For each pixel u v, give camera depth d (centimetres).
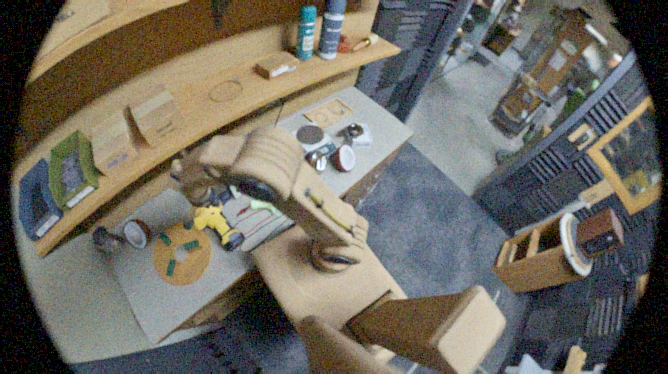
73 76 25.4
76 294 29.7
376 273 53.9
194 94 50.9
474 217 193.1
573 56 195.5
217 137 25.8
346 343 15.5
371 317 43.4
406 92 192.2
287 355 114.5
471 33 374.4
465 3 110.4
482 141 259.0
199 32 44.0
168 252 59.9
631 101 58.2
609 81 66.9
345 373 9.2
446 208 192.3
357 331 44.0
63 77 23.4
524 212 163.5
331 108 108.1
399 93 181.3
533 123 193.3
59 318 20.2
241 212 73.1
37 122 22.2
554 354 87.2
